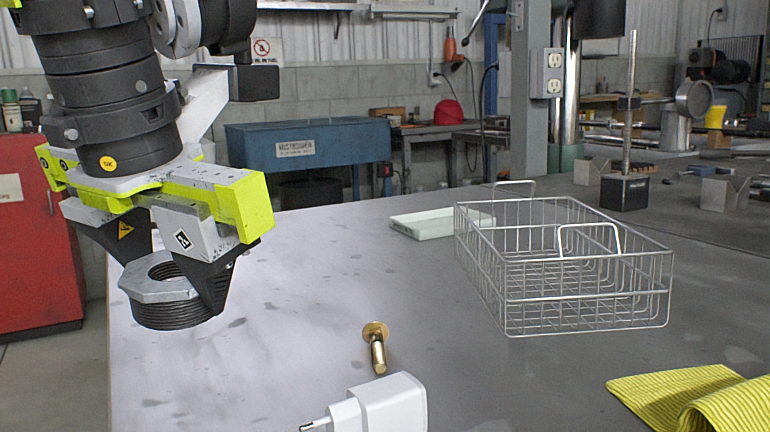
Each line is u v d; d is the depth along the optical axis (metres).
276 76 0.388
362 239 0.806
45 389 2.196
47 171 0.376
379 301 0.577
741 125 2.558
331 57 3.462
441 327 0.511
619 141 2.121
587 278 0.618
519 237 0.784
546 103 1.232
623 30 1.336
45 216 2.531
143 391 0.422
